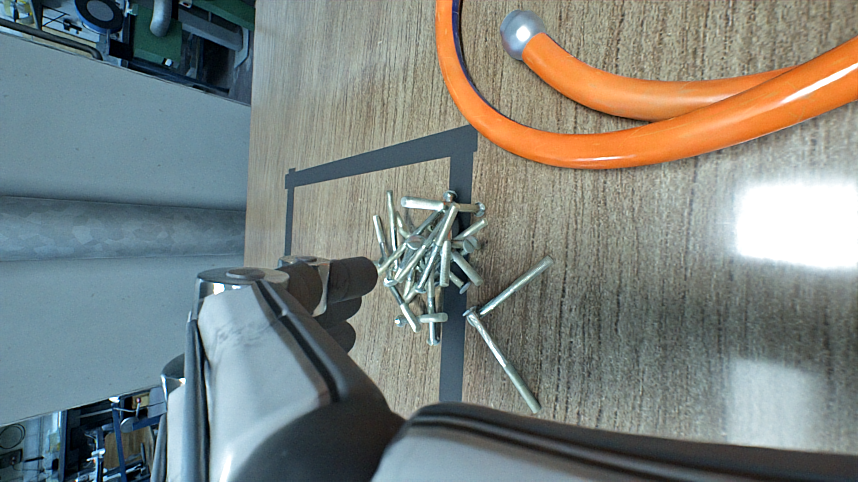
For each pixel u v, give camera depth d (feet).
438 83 0.817
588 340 0.553
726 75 0.444
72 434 20.385
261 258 1.610
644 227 0.503
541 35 0.567
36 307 1.684
